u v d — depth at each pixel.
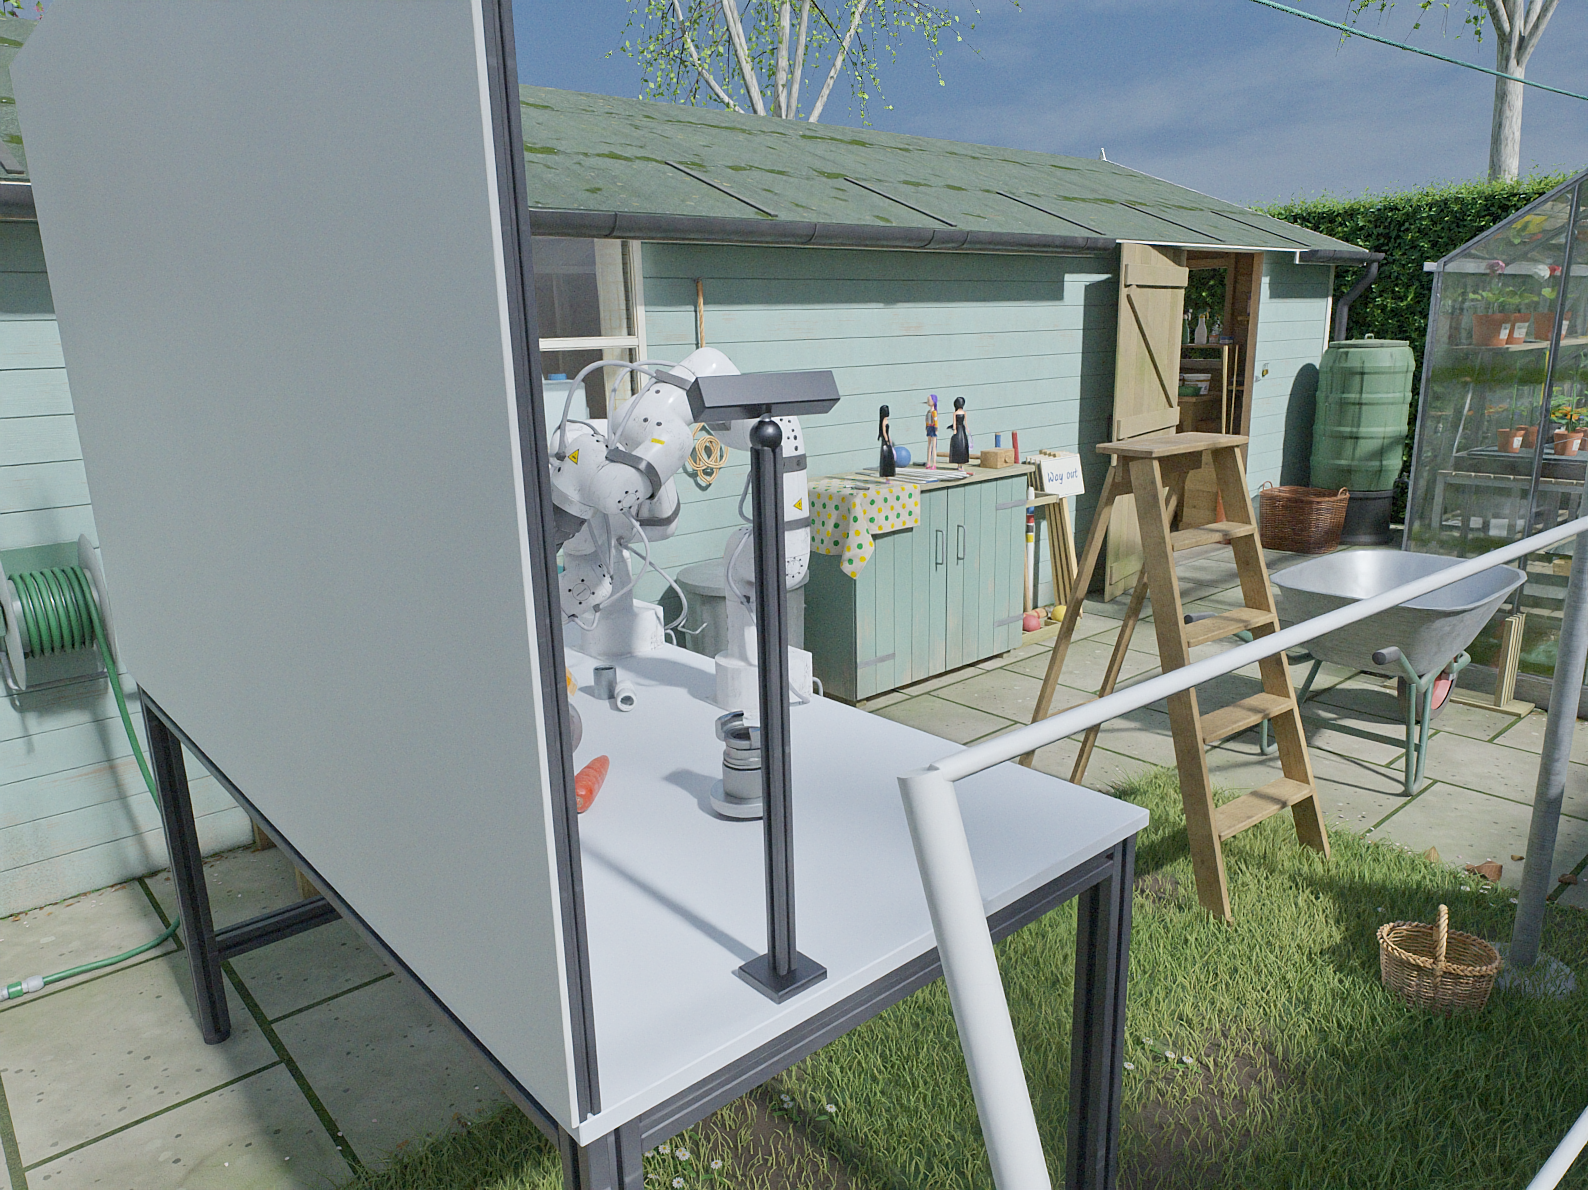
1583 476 3.828
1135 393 5.390
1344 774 3.391
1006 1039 0.279
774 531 0.897
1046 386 5.170
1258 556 2.774
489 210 0.659
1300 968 2.391
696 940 1.071
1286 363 6.700
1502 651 3.835
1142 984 2.340
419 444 0.804
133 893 2.851
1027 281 4.948
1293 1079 2.050
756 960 1.014
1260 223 6.847
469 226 0.682
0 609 2.440
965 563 4.297
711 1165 1.877
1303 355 6.829
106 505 1.857
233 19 0.938
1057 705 4.059
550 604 0.733
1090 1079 1.403
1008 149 7.286
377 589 0.928
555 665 0.744
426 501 0.813
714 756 1.528
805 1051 0.998
